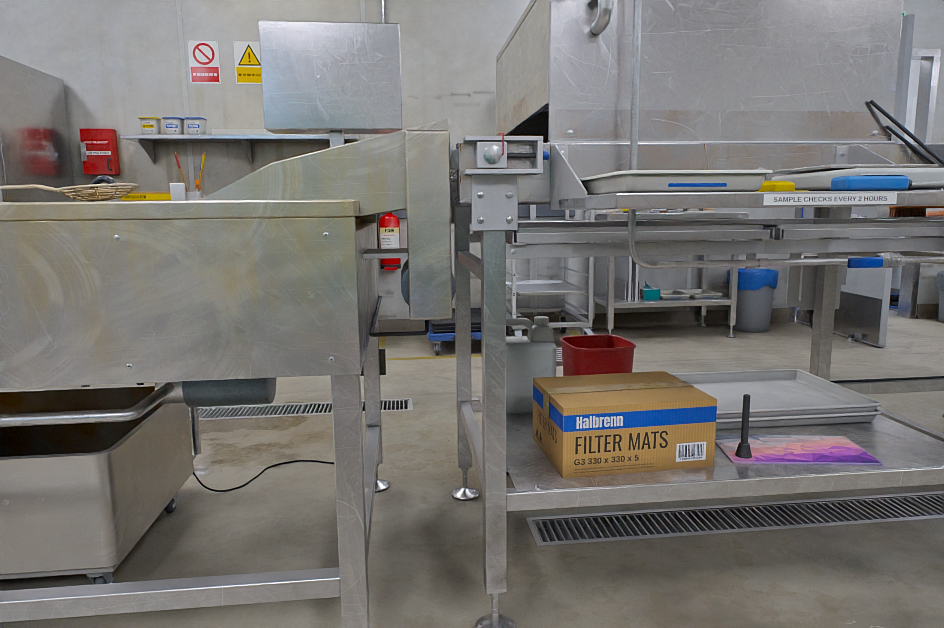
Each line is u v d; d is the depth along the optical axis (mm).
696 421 1425
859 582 1546
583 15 1199
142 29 4240
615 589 1529
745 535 1774
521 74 1490
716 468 1439
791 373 2083
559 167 1157
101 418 1192
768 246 1320
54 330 1066
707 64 1239
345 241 1097
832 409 1706
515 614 1438
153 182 4391
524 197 1228
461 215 1891
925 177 969
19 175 3689
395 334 1399
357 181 1210
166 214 1053
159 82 4300
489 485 1312
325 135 4213
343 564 1195
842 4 1251
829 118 1283
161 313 1081
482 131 4587
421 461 2325
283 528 1842
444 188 1191
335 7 4353
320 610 1460
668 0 1213
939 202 907
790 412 1695
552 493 1339
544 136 1910
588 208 985
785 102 1268
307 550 1720
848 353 3965
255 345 1106
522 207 4676
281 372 1118
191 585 1185
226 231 1073
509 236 1278
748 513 1926
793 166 1279
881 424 1718
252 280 1089
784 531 1794
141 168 4369
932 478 1437
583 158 1230
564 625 1398
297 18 4337
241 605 1482
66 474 1389
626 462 1412
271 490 2095
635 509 1935
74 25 4192
